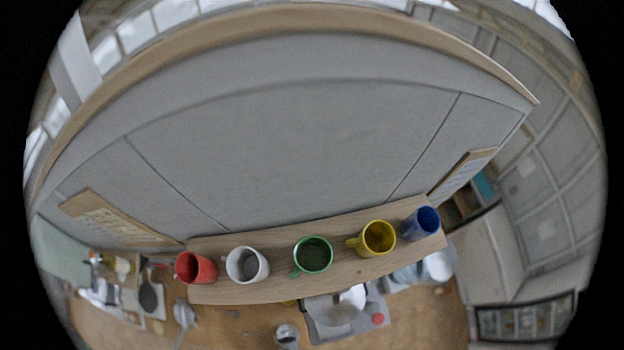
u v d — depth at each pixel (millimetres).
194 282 272
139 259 492
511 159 1186
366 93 168
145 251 509
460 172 438
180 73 97
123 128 105
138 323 554
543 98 499
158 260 716
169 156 169
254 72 122
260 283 365
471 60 115
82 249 300
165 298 783
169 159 173
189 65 95
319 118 187
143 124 117
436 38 99
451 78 152
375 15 86
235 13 70
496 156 1425
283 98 155
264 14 76
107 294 452
